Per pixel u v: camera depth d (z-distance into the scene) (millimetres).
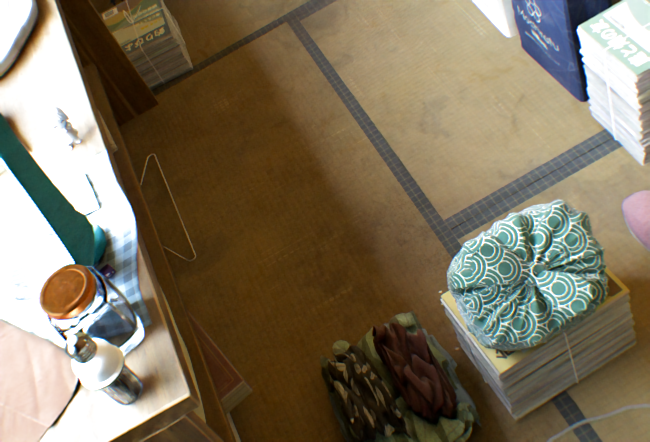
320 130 2136
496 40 2116
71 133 1191
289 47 2372
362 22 2330
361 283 1820
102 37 2221
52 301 895
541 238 1293
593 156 1813
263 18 2491
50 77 1334
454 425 1453
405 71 2160
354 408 1477
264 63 2367
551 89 1962
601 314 1421
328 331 1776
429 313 1721
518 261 1262
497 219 1800
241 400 1649
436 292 1744
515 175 1852
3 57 1361
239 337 1843
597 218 1720
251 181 2111
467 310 1330
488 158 1905
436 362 1513
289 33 2409
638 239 1651
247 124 2241
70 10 2142
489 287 1297
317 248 1916
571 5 1714
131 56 2370
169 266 1739
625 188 1740
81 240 977
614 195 1739
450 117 2016
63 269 916
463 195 1867
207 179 2168
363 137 2072
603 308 1410
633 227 1648
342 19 2367
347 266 1859
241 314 1878
